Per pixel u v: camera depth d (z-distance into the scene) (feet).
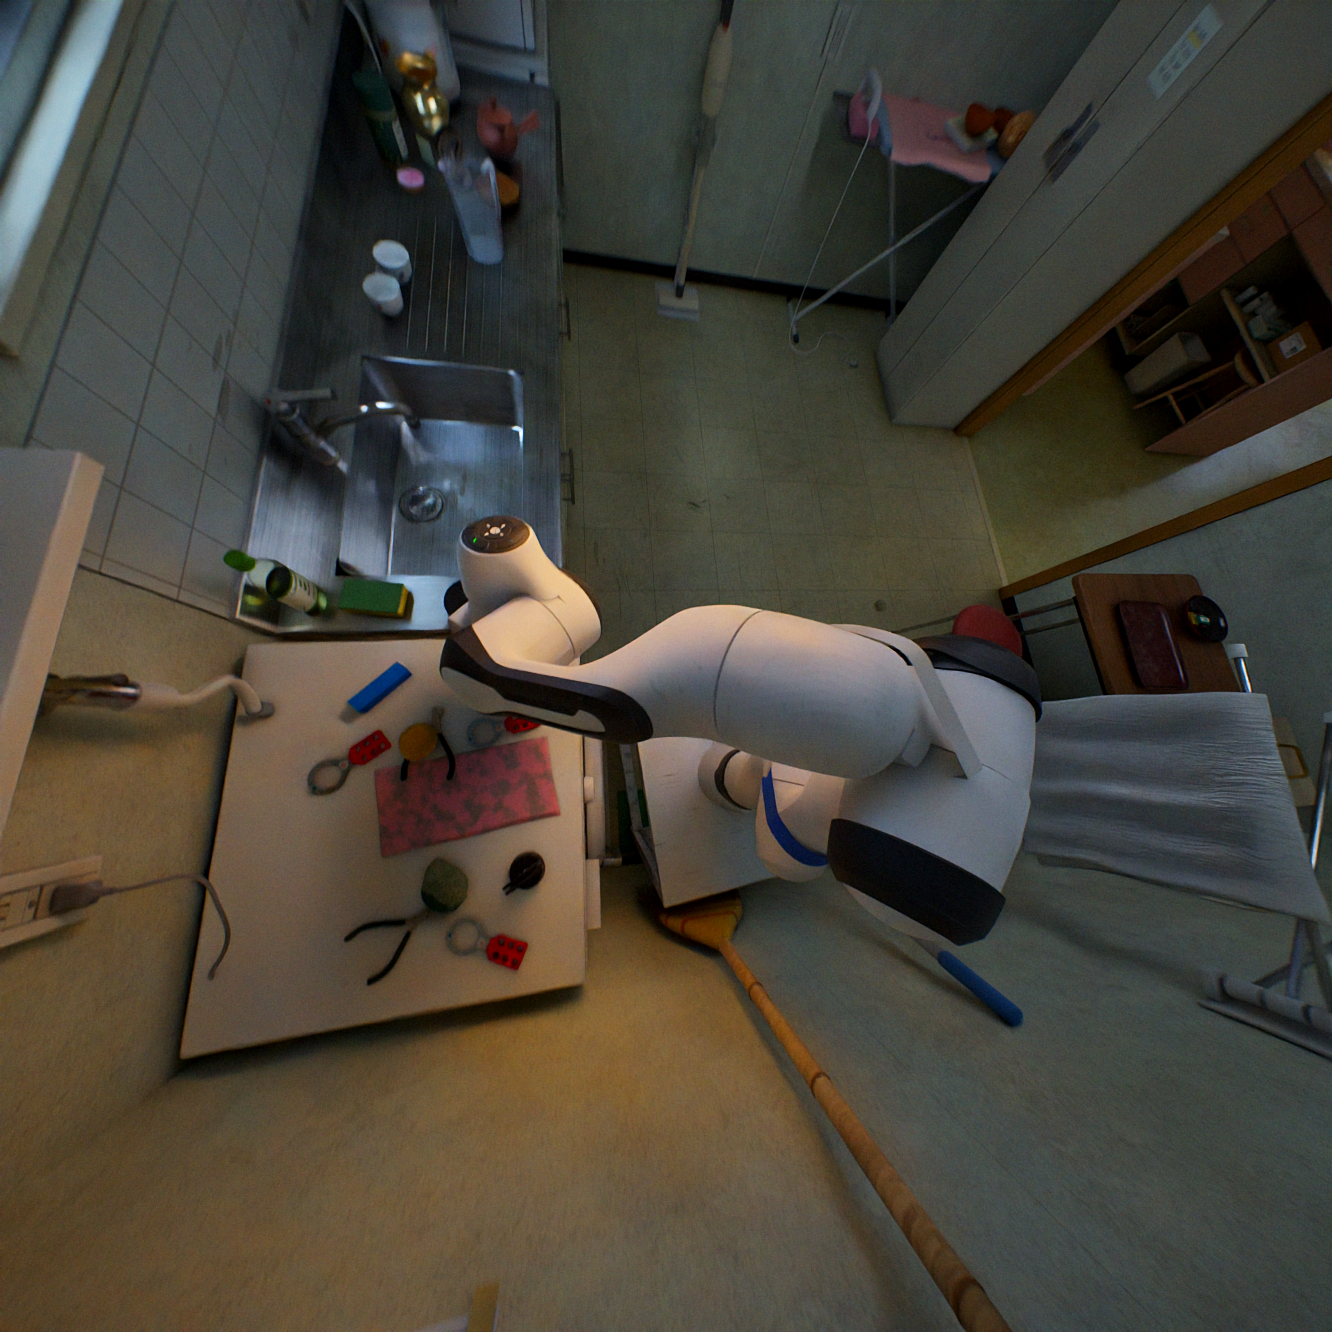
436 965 2.065
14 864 1.413
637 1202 1.239
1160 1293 0.963
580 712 1.057
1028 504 7.824
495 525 1.412
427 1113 1.611
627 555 6.050
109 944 1.681
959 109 5.731
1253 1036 1.682
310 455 2.782
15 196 1.472
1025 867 3.789
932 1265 0.924
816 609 6.418
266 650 2.261
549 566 1.449
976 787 0.811
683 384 6.999
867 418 7.593
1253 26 3.471
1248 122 4.044
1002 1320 0.819
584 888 2.353
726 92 5.426
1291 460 9.791
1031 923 2.746
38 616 0.904
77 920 1.520
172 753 1.957
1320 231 6.668
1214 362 9.103
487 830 2.238
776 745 0.857
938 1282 0.904
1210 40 3.656
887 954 2.501
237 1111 1.690
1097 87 4.452
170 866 1.932
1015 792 0.821
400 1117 1.602
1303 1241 1.036
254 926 1.972
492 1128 1.524
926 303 6.721
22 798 1.438
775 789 1.887
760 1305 0.994
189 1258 1.182
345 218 3.376
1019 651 5.118
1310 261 6.767
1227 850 1.874
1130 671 4.269
